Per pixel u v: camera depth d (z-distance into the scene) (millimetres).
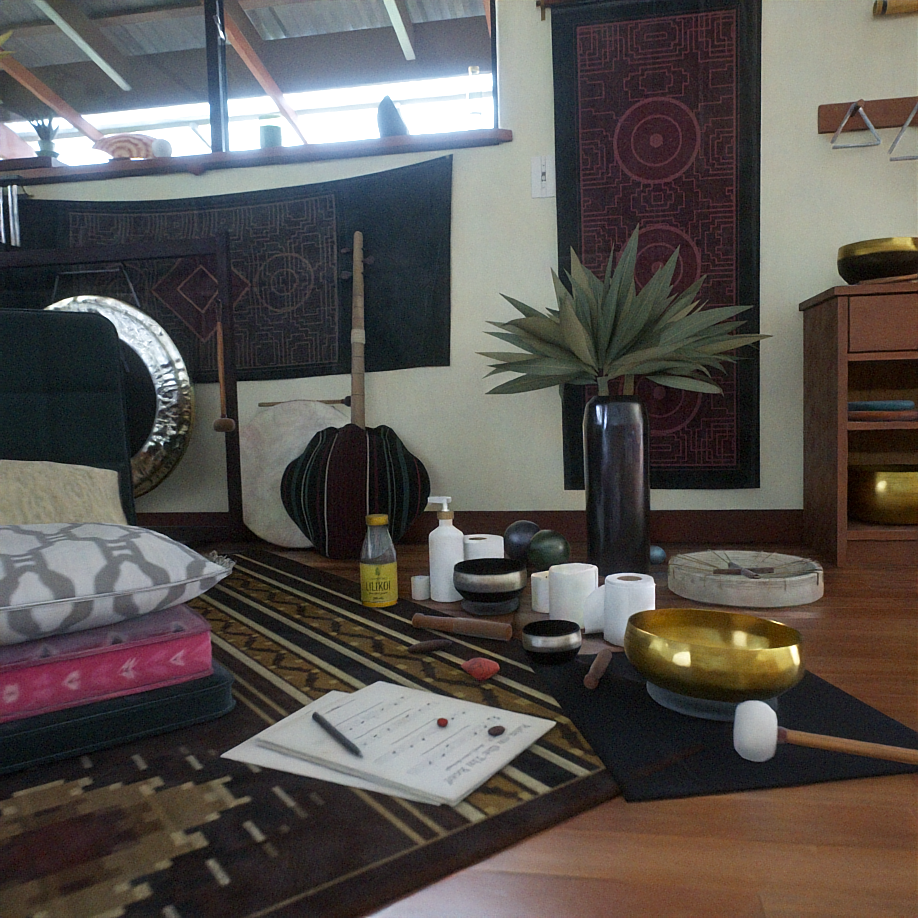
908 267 1802
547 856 682
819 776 807
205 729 956
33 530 1006
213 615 1494
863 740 889
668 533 2157
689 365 1659
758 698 916
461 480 2262
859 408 1849
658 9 2065
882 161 2015
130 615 908
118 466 1385
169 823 738
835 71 2019
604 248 2130
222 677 991
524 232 2182
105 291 2397
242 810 759
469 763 829
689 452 2128
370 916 608
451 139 2151
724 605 1486
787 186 2058
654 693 984
